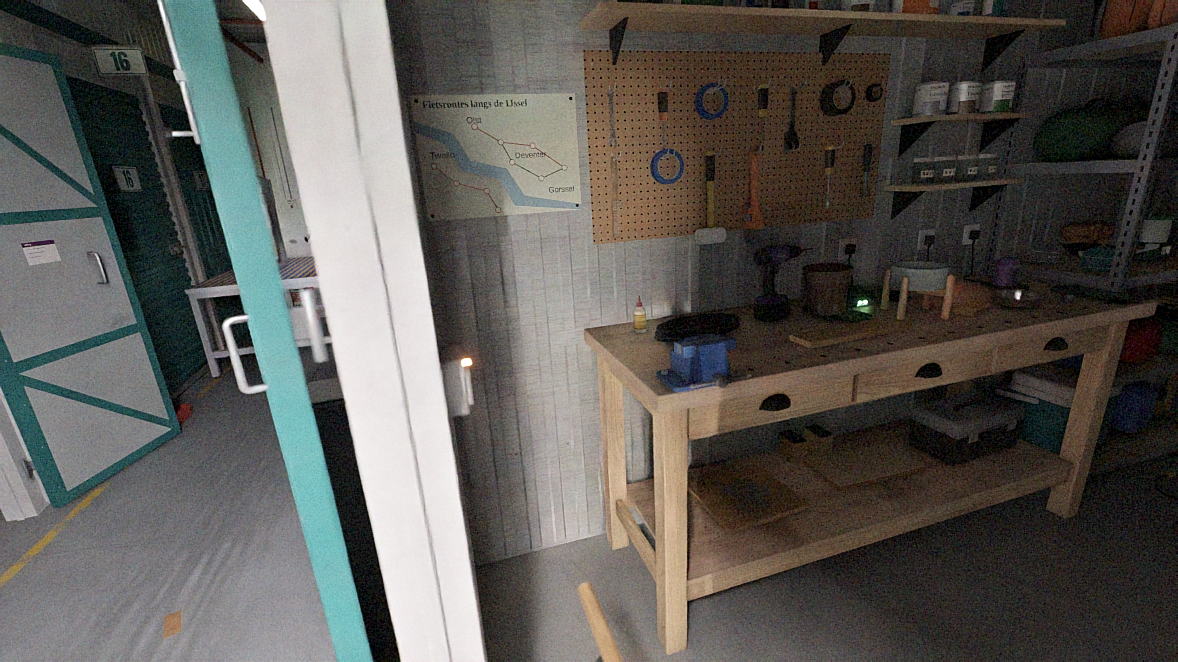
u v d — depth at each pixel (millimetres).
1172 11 1800
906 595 1724
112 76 3533
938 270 1644
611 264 1800
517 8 1492
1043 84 2172
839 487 1890
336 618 741
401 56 1442
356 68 554
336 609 738
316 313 620
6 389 2301
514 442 1873
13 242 2344
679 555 1464
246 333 5294
